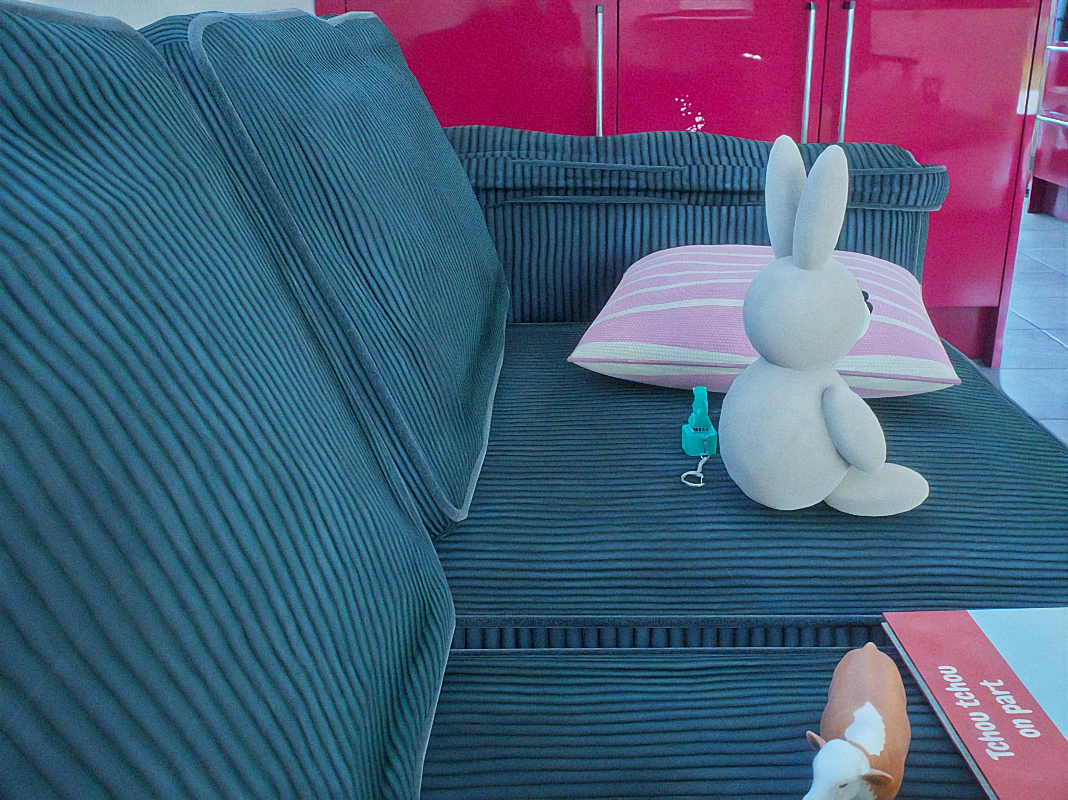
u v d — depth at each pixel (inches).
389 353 28.96
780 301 31.40
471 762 23.64
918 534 33.54
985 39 91.39
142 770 10.37
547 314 60.07
